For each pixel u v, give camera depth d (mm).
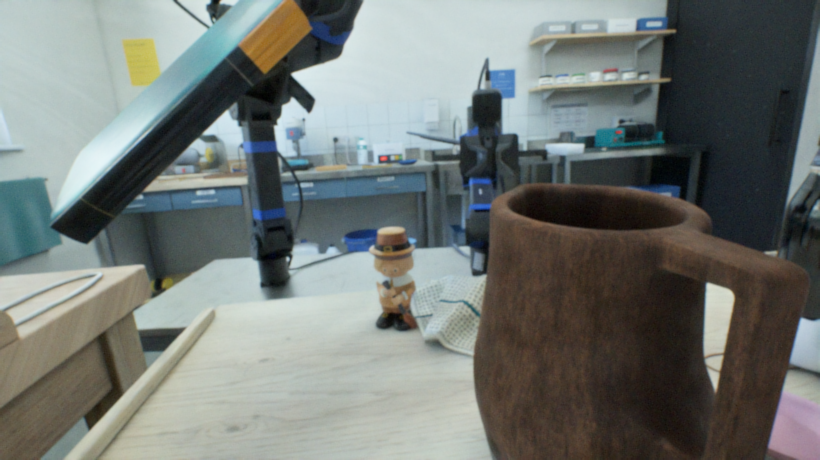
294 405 325
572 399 180
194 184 2208
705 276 140
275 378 364
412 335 426
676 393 176
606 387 175
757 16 2159
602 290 167
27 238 1750
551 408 184
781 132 2078
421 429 289
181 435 299
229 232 2890
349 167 2493
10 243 1670
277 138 2763
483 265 779
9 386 313
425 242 3065
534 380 190
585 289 170
